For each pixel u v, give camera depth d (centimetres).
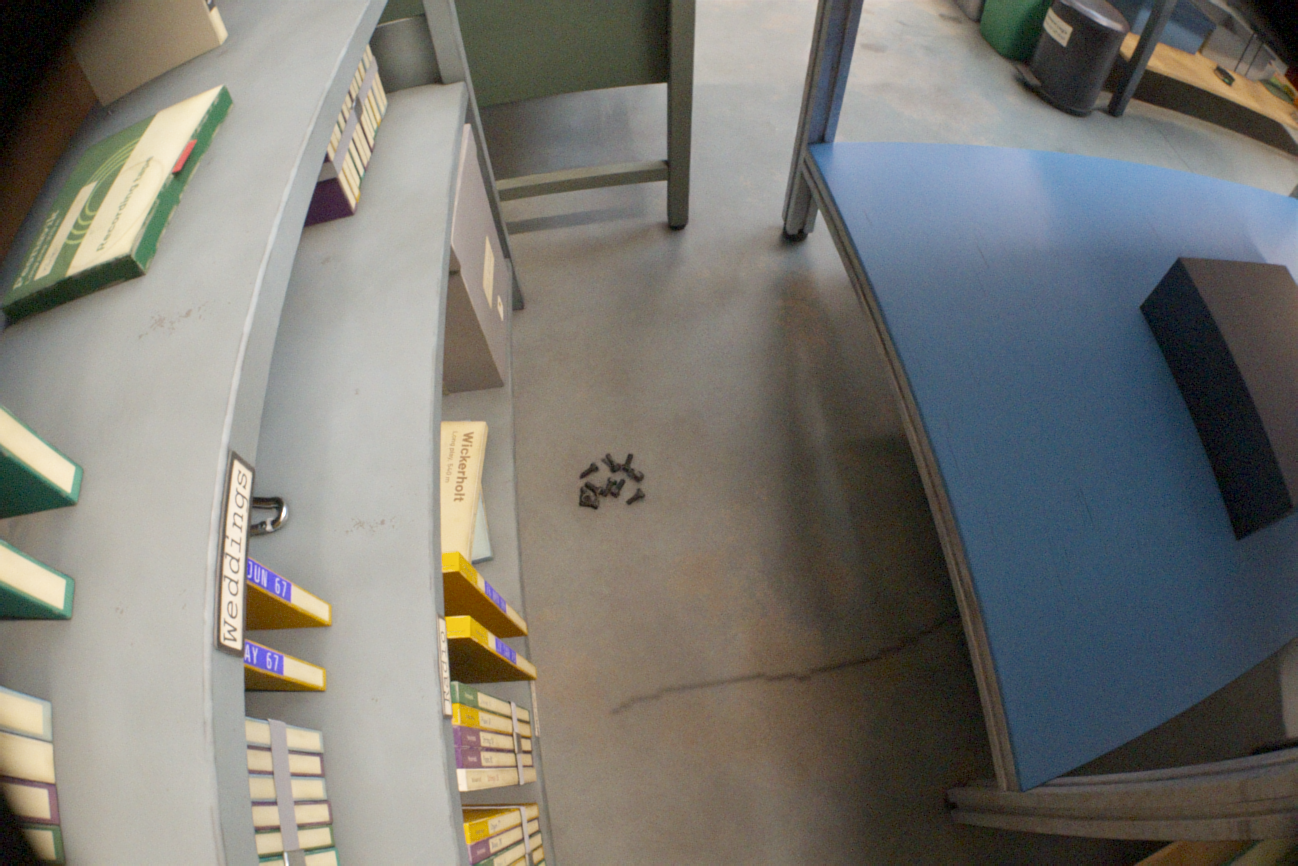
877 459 98.0
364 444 47.5
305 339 51.6
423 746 38.7
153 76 32.5
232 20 35.2
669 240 115.1
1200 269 70.6
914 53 147.5
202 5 29.3
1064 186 93.5
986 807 66.9
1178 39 134.5
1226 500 69.2
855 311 109.2
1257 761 27.8
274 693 39.5
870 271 83.0
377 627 41.9
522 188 101.5
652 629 87.8
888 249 84.8
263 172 25.6
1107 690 60.6
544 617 88.2
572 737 81.7
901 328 79.3
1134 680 60.9
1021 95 143.0
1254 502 63.3
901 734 81.6
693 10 74.9
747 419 100.5
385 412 48.6
